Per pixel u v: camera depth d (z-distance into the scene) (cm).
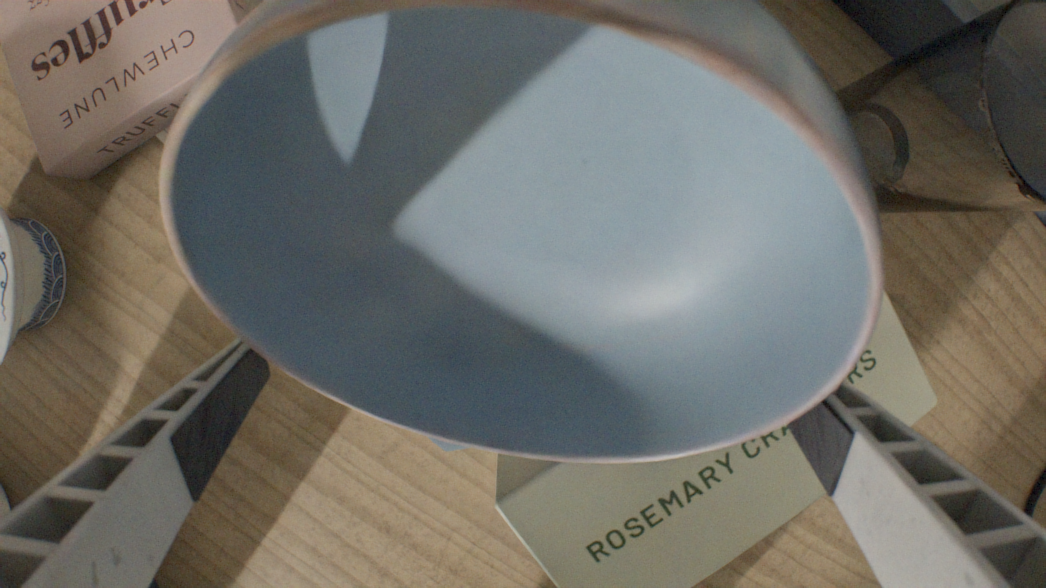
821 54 29.4
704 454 13.2
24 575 5.2
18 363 29.1
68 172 26.0
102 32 24.3
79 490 6.1
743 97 7.4
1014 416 31.8
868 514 7.2
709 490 13.3
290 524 30.5
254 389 10.0
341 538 30.6
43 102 24.4
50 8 24.0
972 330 31.1
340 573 30.8
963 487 6.3
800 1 29.1
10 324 21.9
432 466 30.5
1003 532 5.5
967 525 6.4
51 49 24.2
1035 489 32.0
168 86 24.7
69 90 24.4
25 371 29.1
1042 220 30.9
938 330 31.0
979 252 30.8
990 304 31.1
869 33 29.6
